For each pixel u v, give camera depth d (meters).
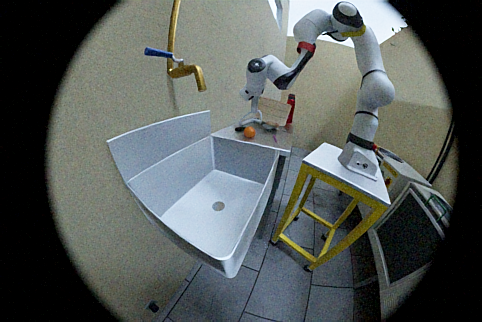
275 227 1.000
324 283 0.531
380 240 0.456
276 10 1.062
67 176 0.075
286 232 0.954
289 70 0.391
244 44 0.590
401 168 0.486
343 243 0.393
